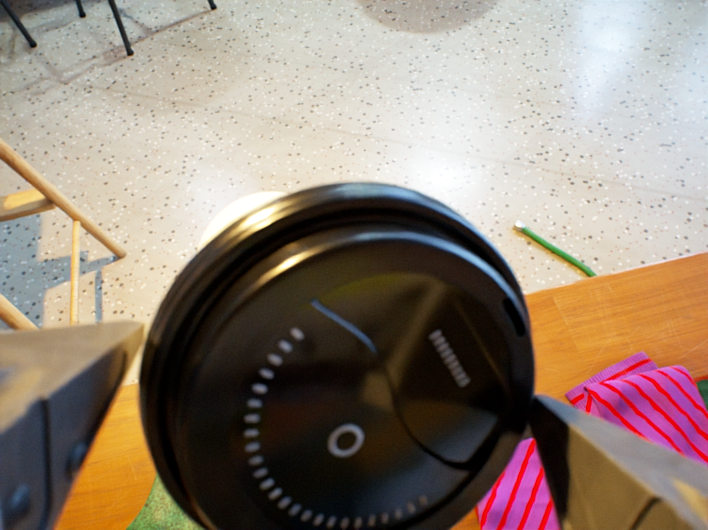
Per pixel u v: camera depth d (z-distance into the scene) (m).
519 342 0.122
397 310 0.113
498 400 0.127
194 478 0.106
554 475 0.121
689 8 1.968
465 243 0.127
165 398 0.115
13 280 1.498
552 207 1.516
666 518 0.086
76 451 0.094
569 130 1.670
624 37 1.898
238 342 0.101
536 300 0.516
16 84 1.975
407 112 1.757
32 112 1.882
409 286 0.112
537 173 1.585
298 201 0.112
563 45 1.893
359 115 1.764
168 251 1.518
